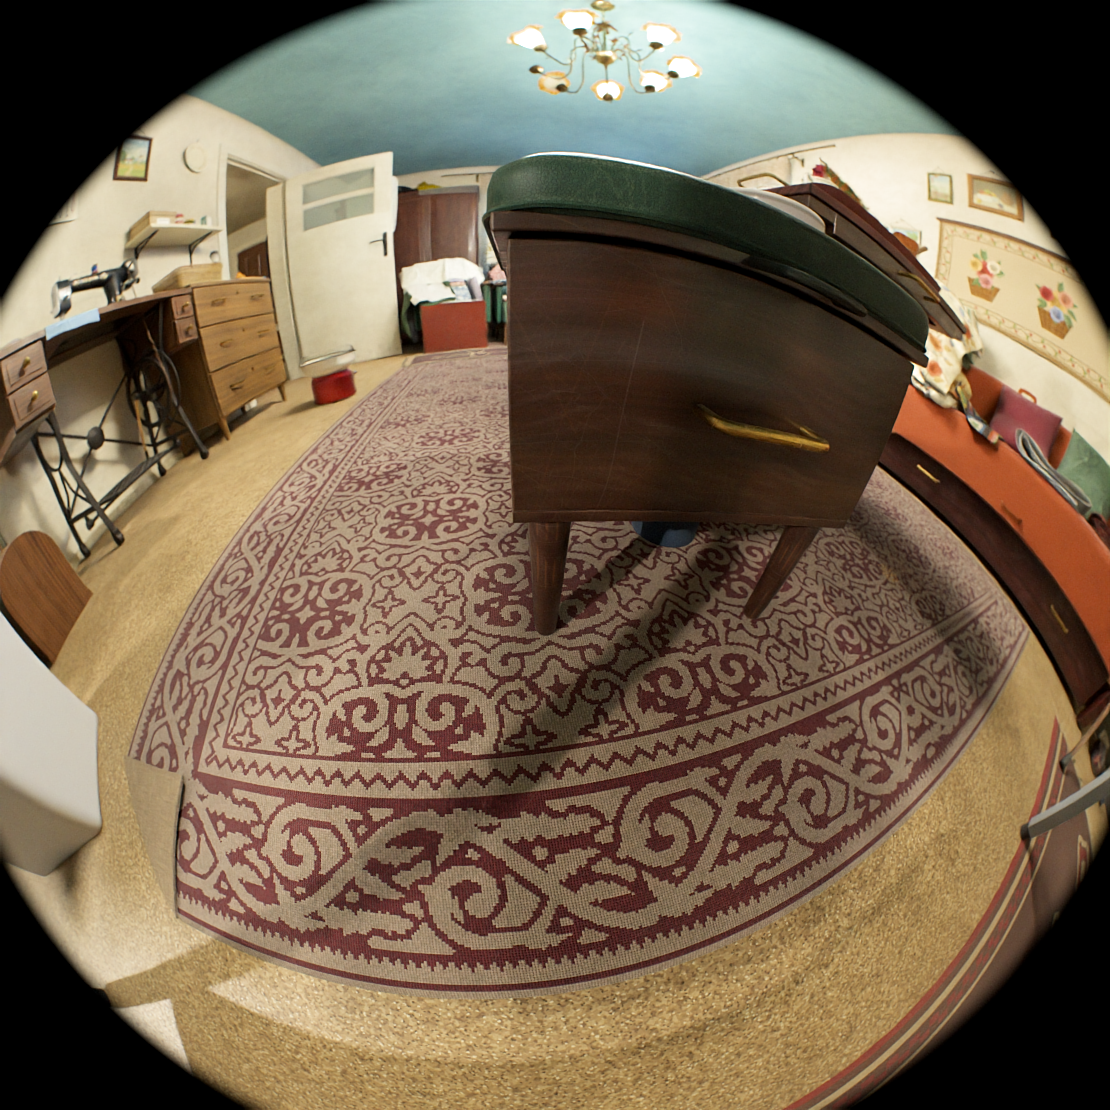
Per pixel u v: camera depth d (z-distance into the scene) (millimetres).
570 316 147
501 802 252
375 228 1492
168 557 475
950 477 664
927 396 634
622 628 391
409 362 1880
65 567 267
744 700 320
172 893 95
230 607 384
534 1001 124
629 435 201
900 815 187
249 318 940
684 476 225
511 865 212
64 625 256
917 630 377
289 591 414
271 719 279
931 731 248
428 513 551
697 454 212
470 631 382
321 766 254
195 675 295
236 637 348
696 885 192
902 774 221
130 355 462
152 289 394
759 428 164
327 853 196
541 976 140
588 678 344
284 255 1367
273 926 126
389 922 162
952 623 384
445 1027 95
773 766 264
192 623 354
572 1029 101
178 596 397
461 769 271
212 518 578
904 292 92
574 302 141
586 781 267
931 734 245
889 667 332
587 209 94
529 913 182
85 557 468
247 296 858
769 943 138
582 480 224
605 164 76
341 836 210
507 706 319
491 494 595
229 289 717
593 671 350
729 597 430
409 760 272
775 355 157
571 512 242
